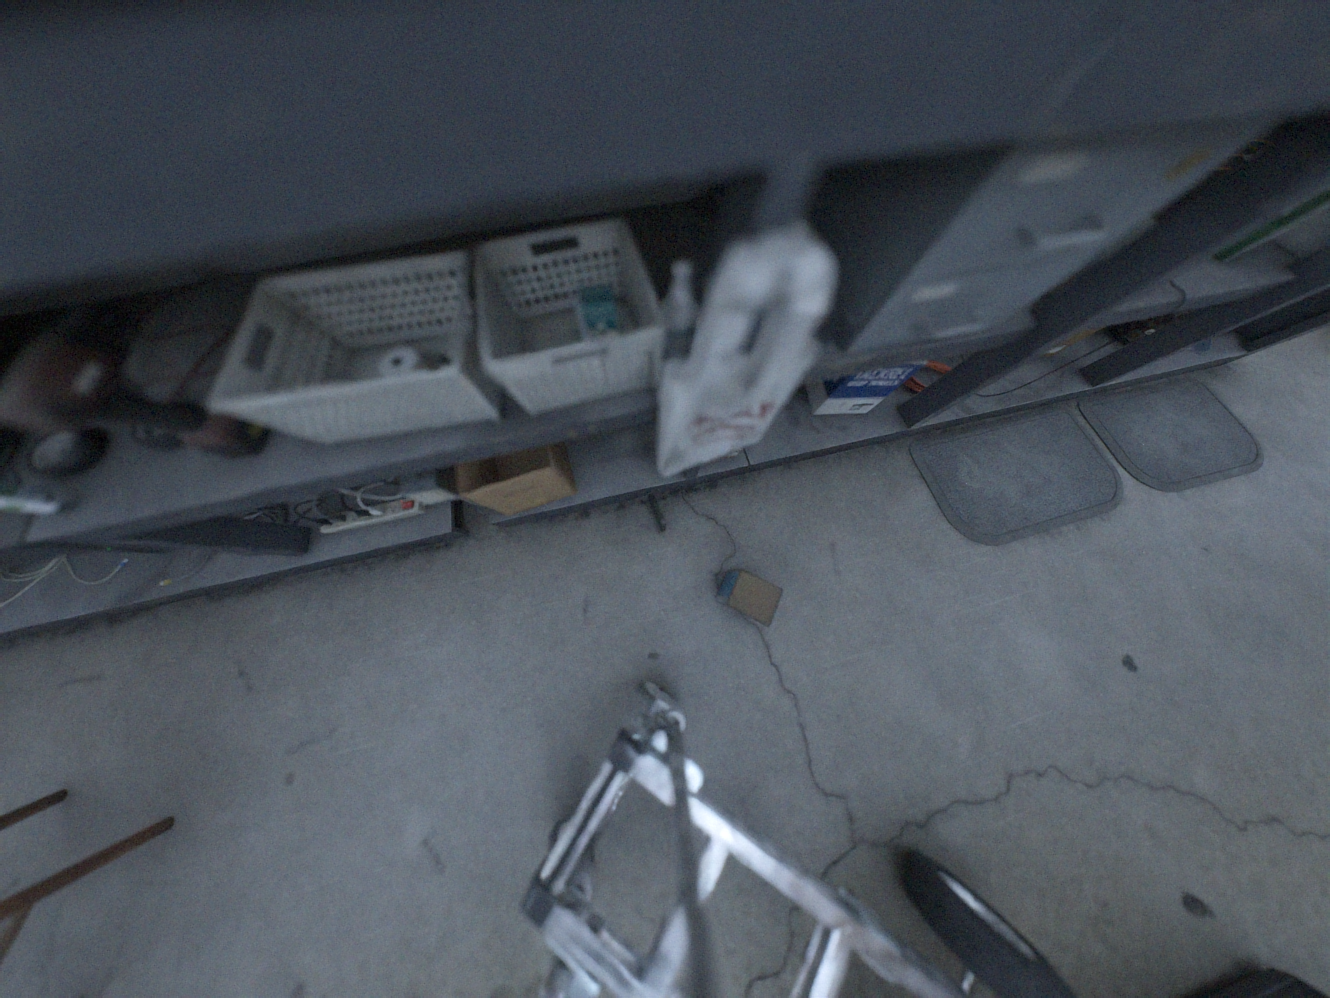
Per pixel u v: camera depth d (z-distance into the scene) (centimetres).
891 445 109.1
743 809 75.1
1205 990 63.7
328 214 18.4
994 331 62.4
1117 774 77.0
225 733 79.5
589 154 18.8
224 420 48.2
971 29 17.1
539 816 74.5
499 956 66.0
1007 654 86.7
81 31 11.3
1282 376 121.1
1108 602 91.4
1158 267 47.6
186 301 64.8
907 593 92.4
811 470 105.7
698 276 66.9
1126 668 85.3
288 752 78.3
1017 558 95.9
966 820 74.1
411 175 17.7
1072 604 91.2
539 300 64.4
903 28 16.5
